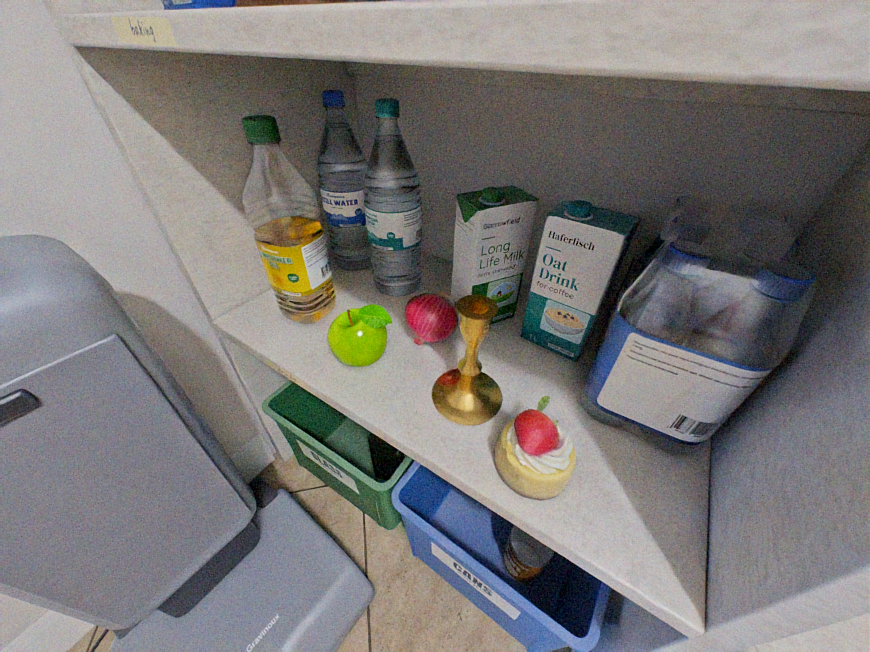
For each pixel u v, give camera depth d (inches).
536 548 26.46
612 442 15.20
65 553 12.55
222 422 26.78
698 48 4.20
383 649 22.60
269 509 25.94
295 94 20.67
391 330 20.82
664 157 16.75
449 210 25.15
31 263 9.87
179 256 18.63
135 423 12.66
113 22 10.48
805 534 8.34
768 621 8.80
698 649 11.17
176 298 20.73
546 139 19.18
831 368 9.86
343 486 27.22
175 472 14.84
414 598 24.67
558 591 24.84
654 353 12.58
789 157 14.47
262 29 7.60
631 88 15.49
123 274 18.12
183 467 15.05
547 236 16.24
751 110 14.37
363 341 17.00
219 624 21.06
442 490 29.03
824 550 7.66
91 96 14.91
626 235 14.16
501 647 22.74
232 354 23.45
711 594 10.89
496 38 5.29
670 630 12.30
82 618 14.68
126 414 12.28
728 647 10.25
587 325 17.31
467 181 23.16
